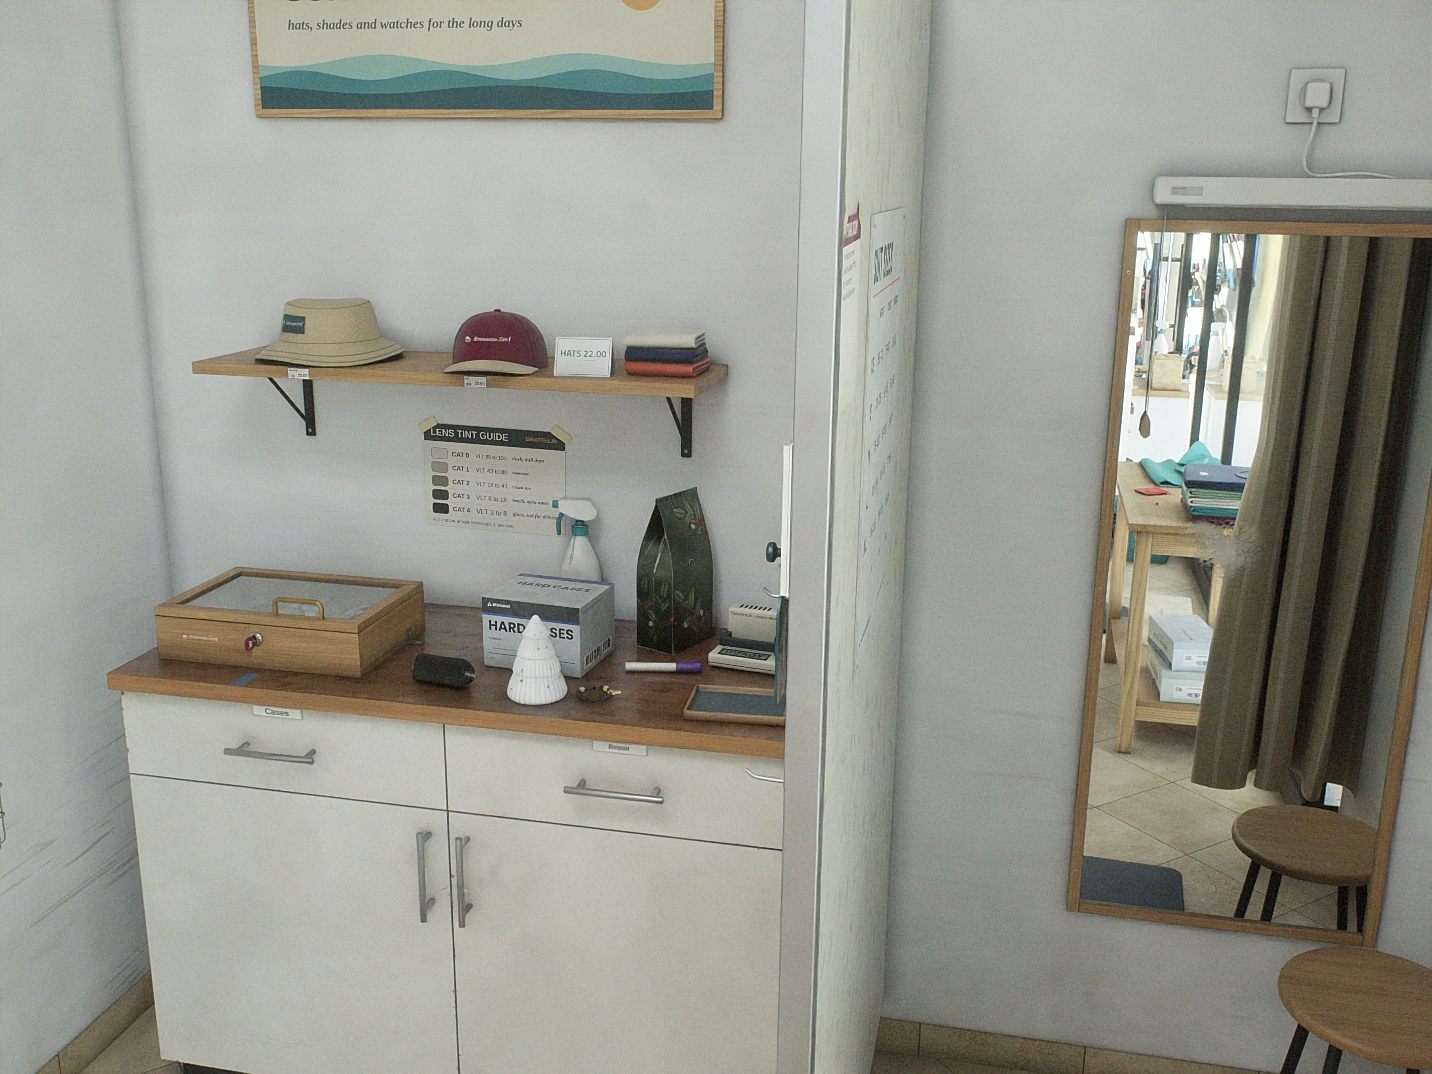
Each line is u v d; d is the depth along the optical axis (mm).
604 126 2486
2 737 2466
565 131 2504
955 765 2647
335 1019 2501
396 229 2624
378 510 2784
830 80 1280
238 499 2850
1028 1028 2754
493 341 2380
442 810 2340
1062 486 2467
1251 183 2225
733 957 2283
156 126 2680
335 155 2613
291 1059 2547
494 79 2492
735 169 2453
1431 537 2332
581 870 2305
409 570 2803
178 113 2663
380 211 2622
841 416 1500
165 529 2900
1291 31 2203
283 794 2401
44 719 2572
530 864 2325
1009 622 2552
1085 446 2440
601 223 2532
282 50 2567
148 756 2445
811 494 1385
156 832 2484
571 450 2658
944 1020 2791
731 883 2248
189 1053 2599
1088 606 2511
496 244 2587
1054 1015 2734
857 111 1458
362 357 2473
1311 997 2265
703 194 2477
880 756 2321
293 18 2547
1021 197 2358
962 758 2640
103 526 2701
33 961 2588
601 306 2572
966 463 2494
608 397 2614
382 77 2538
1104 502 2438
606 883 2301
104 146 2628
